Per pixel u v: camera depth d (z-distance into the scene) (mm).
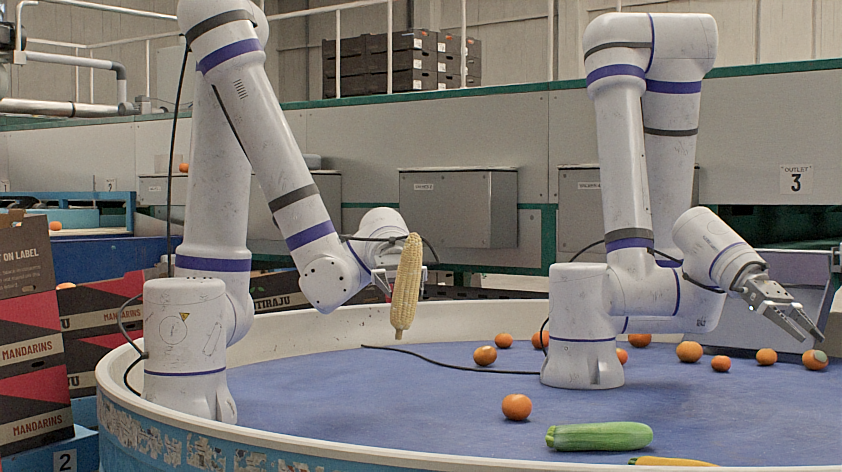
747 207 3524
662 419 2134
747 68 3273
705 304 2172
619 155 2247
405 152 4172
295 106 4560
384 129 4239
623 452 1861
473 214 3756
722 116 3330
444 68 8576
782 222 3758
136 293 2884
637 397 2366
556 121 3722
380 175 4260
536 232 3794
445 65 8585
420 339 3240
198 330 2021
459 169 3775
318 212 2060
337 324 3114
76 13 21257
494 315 3322
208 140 2183
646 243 2195
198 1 2028
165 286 2012
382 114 4243
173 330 2010
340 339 3108
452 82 8659
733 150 3311
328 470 1407
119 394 1770
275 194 2051
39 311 2213
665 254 2310
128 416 1728
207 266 2179
